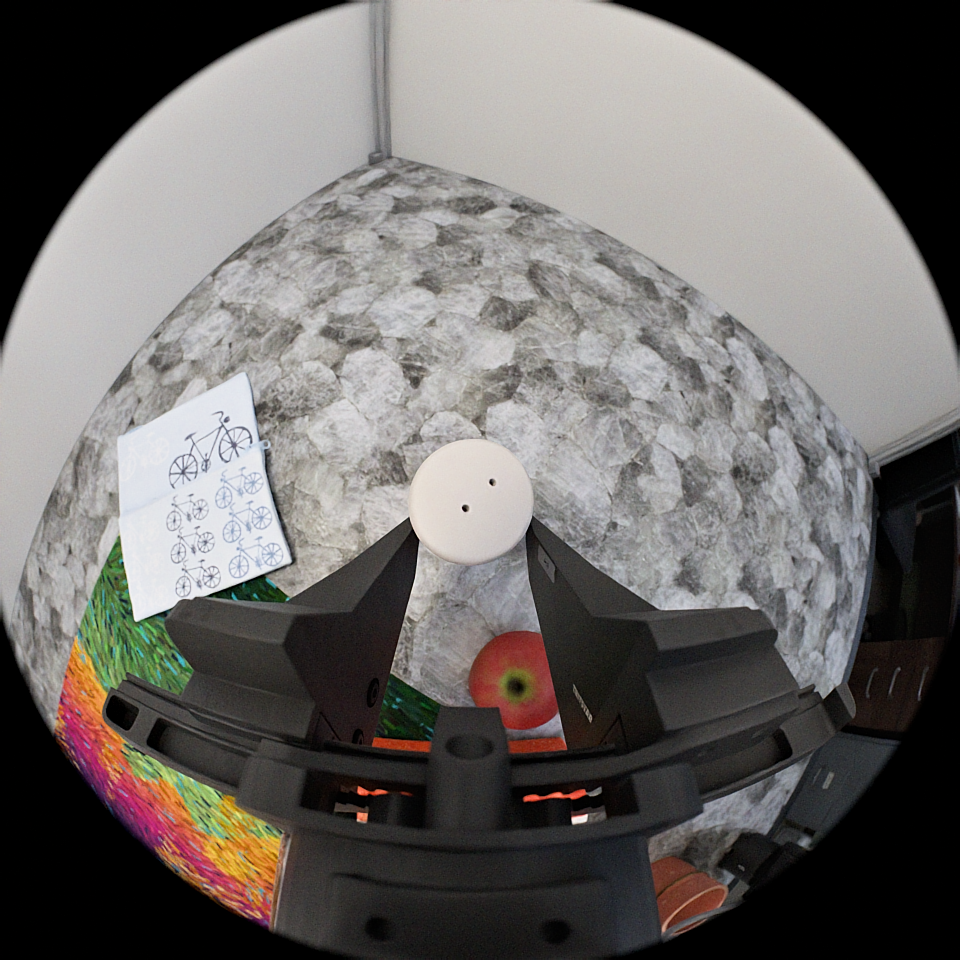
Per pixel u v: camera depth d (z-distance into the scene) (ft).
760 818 0.697
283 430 0.963
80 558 0.746
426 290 1.156
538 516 0.967
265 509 0.835
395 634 0.327
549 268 1.252
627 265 1.322
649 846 0.683
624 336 1.187
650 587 0.940
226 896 0.439
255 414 0.968
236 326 1.053
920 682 1.647
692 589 0.949
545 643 0.332
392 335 1.087
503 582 0.909
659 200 1.086
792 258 0.902
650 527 0.990
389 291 1.142
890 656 2.440
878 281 0.655
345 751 0.172
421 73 0.926
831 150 0.423
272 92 0.683
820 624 0.950
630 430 1.074
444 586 0.891
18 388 0.485
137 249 0.726
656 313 1.250
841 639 0.938
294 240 1.200
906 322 0.649
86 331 0.702
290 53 0.562
